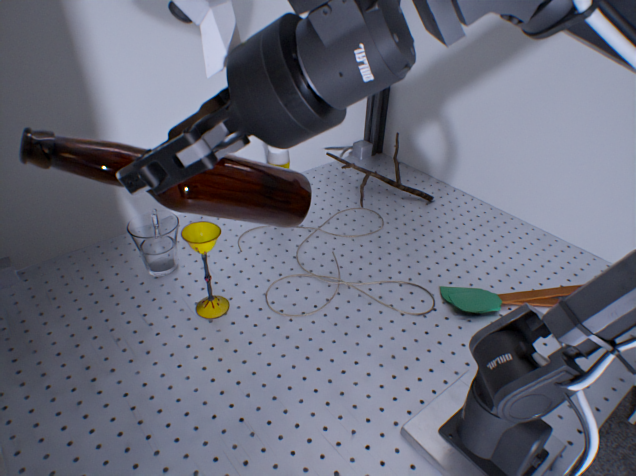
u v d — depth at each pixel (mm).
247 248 859
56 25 659
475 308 725
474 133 980
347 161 1084
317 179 1090
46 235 792
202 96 854
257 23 856
